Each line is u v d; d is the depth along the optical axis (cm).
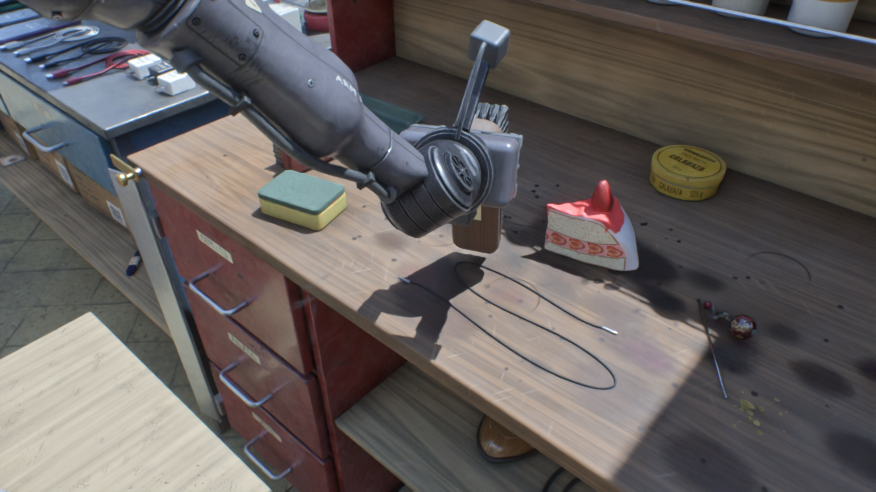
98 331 74.8
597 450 52.9
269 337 90.0
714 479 50.6
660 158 84.3
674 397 57.1
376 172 37.5
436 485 85.7
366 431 92.7
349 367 91.8
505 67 106.5
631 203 81.9
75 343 73.3
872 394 57.1
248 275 84.2
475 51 47.1
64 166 180.5
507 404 56.7
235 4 27.6
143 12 25.8
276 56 29.5
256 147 94.8
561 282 69.7
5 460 61.1
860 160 76.7
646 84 90.8
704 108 86.7
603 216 68.0
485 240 67.3
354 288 69.4
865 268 71.0
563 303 67.1
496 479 86.3
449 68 115.2
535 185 85.5
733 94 83.2
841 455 52.2
